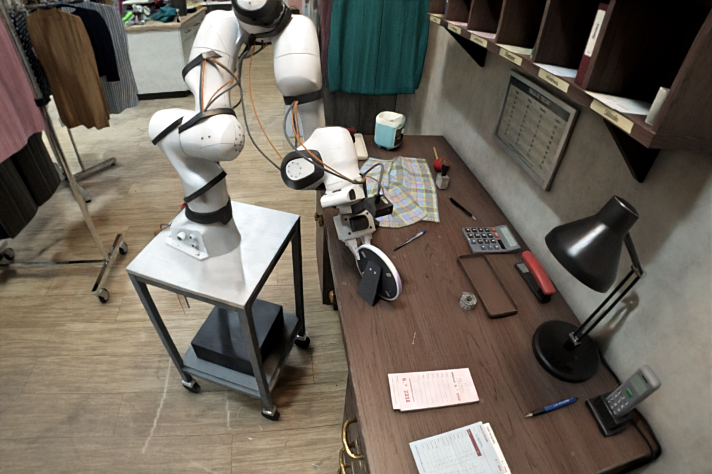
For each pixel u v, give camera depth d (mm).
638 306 669
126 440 1182
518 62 735
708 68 377
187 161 842
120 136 3094
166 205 2326
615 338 730
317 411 1372
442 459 577
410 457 587
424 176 1329
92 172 2593
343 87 1595
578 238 506
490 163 1260
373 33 1460
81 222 2124
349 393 924
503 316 849
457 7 1044
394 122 1386
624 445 595
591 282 490
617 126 499
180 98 3887
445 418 647
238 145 795
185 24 3611
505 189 1177
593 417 644
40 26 1672
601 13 504
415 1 1390
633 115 487
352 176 798
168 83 3751
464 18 1069
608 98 541
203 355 1242
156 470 1118
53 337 1471
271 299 1797
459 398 669
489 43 840
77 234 2033
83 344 1469
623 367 702
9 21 995
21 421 1163
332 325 1706
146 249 981
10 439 1108
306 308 1772
